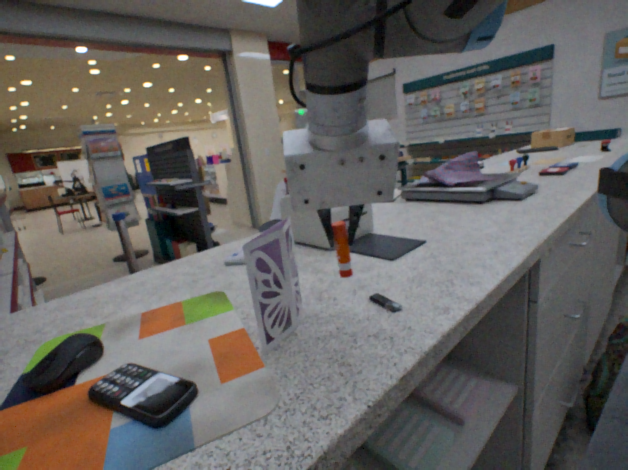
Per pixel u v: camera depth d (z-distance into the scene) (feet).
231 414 1.114
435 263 2.126
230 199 18.799
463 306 1.585
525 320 2.657
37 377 1.359
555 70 12.337
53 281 12.818
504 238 2.400
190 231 11.665
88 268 13.923
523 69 12.970
